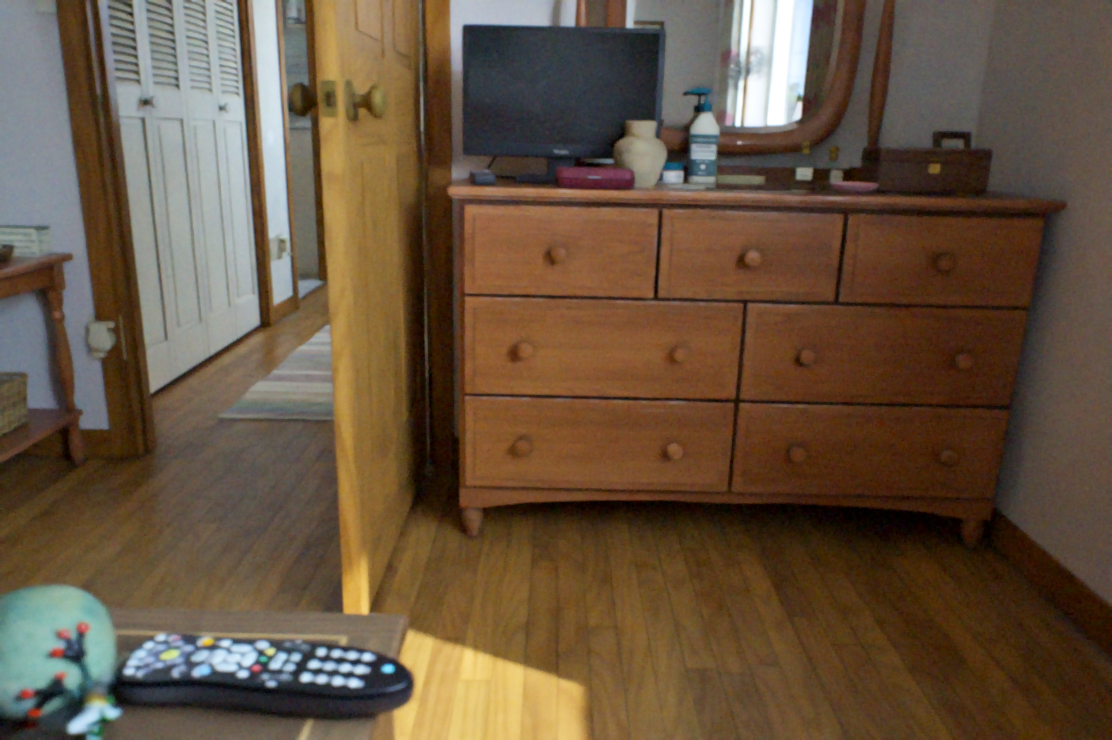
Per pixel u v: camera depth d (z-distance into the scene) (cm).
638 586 174.6
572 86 182.4
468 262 173.4
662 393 180.8
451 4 203.1
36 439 207.5
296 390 298.5
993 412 181.4
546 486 186.9
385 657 65.8
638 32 179.2
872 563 186.5
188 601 165.2
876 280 173.5
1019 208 168.1
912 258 172.2
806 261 172.6
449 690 140.6
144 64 277.3
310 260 531.7
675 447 180.6
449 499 214.0
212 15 330.6
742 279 173.7
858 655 152.9
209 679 62.4
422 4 203.3
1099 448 160.2
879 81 195.6
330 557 183.5
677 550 190.3
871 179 183.4
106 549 184.7
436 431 231.5
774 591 174.0
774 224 170.5
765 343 177.3
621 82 182.1
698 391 180.6
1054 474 174.3
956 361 175.6
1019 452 187.5
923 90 207.7
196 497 211.6
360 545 152.3
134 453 234.4
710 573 180.5
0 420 203.9
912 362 178.2
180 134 305.9
